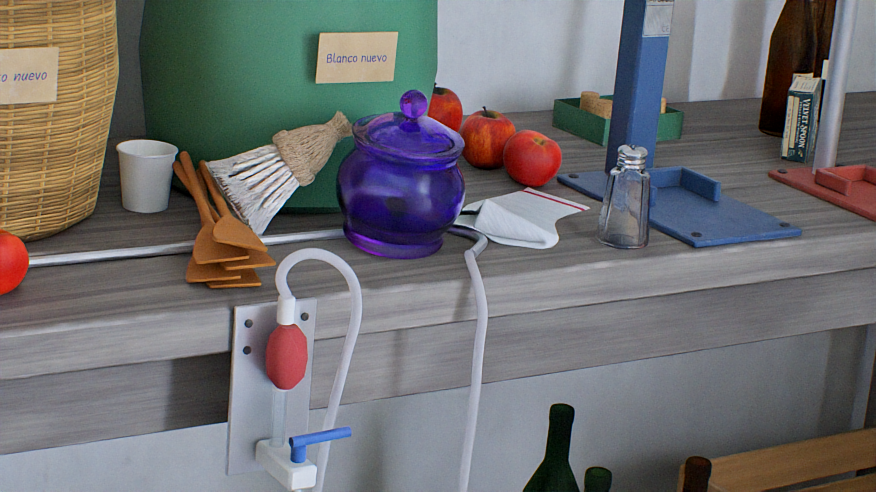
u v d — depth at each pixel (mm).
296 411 1733
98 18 1761
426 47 1961
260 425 1717
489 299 1821
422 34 1948
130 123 2194
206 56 1882
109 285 1692
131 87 2181
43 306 1626
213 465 2399
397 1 1902
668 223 2007
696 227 2002
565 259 1883
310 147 1830
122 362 1629
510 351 1919
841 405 2998
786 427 2944
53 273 1709
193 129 1920
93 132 1790
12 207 1737
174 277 1728
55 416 1666
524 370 1936
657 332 2019
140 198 1898
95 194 1839
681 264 1940
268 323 1688
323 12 1862
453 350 1880
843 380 2982
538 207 2039
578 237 1957
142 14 2161
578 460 2729
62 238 1805
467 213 2010
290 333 1664
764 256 2000
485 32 2419
